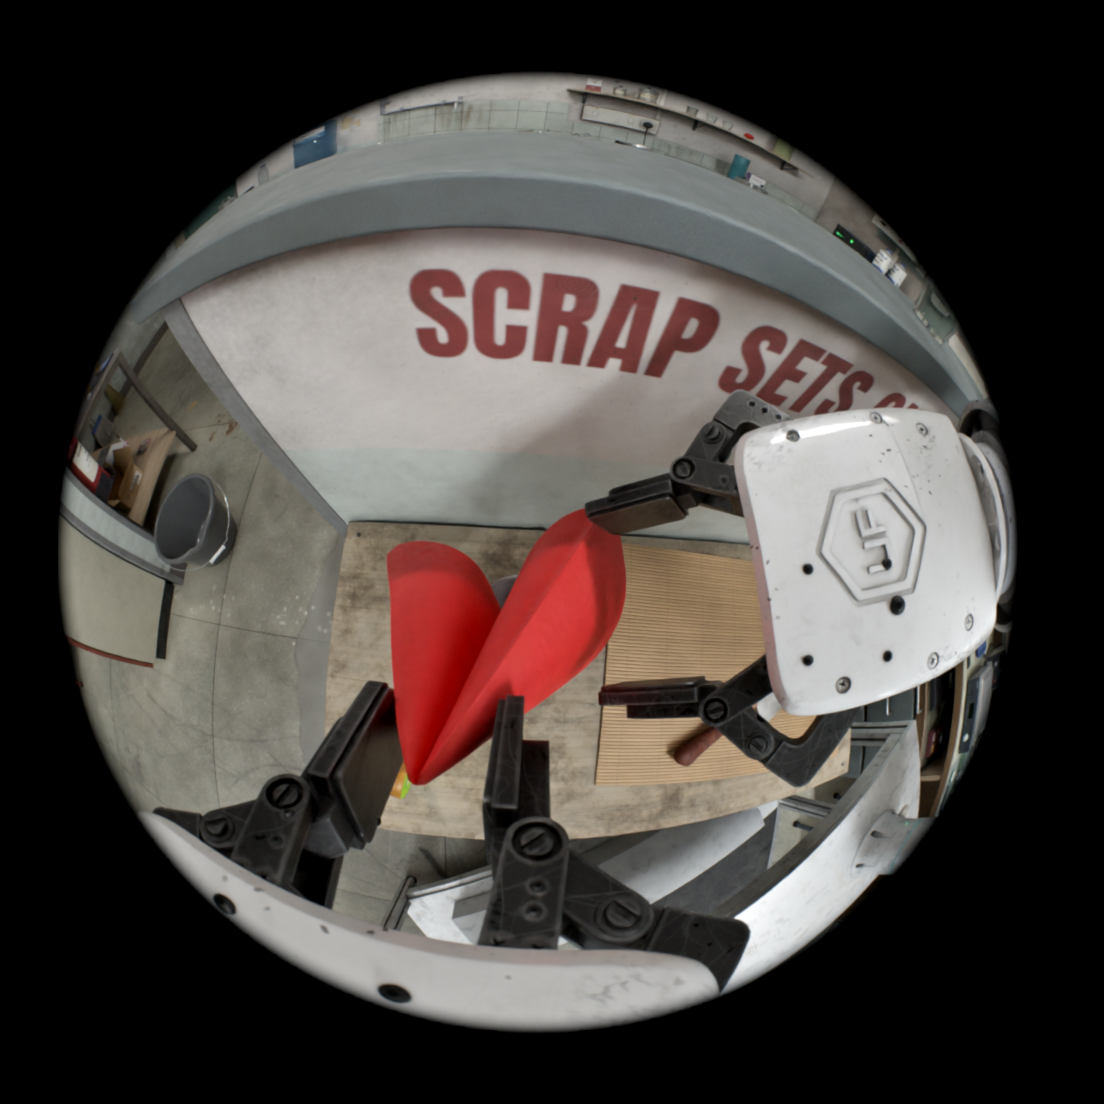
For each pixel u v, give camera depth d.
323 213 0.093
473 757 0.377
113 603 0.671
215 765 0.874
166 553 0.902
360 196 0.090
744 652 0.440
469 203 0.103
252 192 0.111
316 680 1.047
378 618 0.416
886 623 0.077
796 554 0.098
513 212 0.108
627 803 0.373
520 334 0.195
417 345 0.201
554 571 0.164
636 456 0.316
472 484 0.372
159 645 0.931
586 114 0.917
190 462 1.235
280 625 1.086
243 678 1.006
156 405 0.908
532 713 0.400
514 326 0.189
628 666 0.422
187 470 1.221
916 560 0.073
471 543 0.456
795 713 0.091
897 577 0.077
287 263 0.127
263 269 0.125
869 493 0.086
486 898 0.729
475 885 0.768
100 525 0.575
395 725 0.099
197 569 1.097
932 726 0.588
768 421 0.130
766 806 0.896
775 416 0.128
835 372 0.184
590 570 0.184
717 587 0.465
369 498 0.402
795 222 0.130
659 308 0.171
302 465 0.327
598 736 0.397
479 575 0.231
